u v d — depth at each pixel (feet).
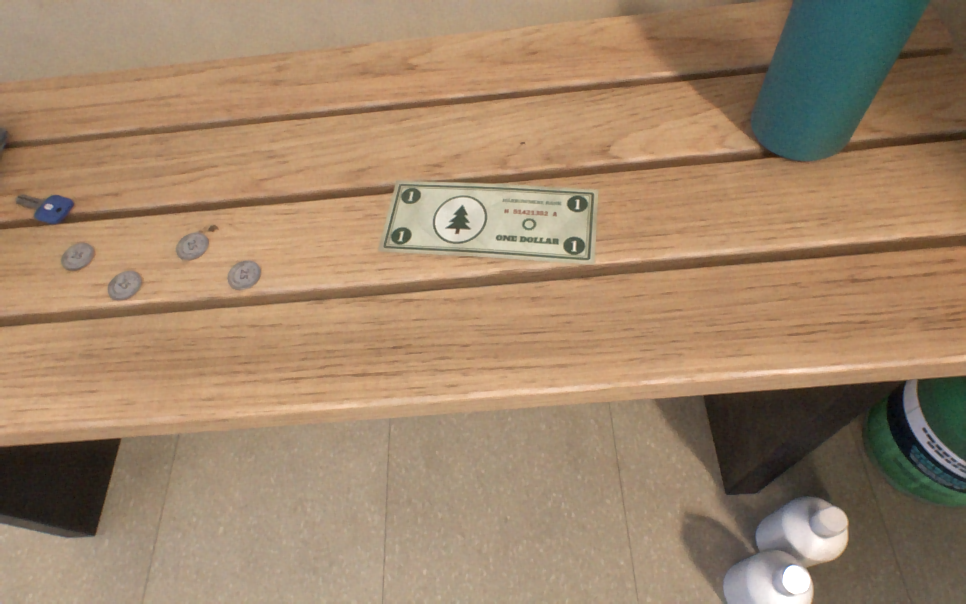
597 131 1.586
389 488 2.643
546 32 1.796
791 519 2.078
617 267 1.402
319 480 2.687
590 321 1.316
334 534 2.568
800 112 1.358
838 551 2.023
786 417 1.830
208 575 2.530
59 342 1.407
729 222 1.411
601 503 2.536
